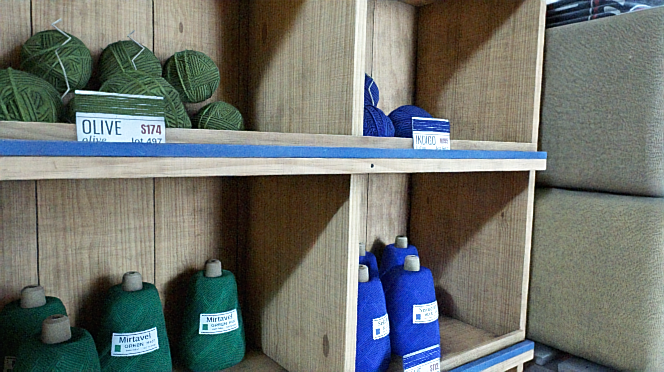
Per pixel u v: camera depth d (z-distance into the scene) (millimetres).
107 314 758
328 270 776
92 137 493
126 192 857
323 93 772
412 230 1290
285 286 885
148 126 527
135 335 754
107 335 757
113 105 505
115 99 506
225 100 953
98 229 834
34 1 750
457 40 1153
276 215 903
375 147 732
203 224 948
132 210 865
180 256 926
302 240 835
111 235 848
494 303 1094
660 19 913
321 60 774
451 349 1004
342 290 749
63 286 809
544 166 981
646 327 948
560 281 1066
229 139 588
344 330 748
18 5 739
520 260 1038
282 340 900
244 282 1014
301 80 822
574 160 1045
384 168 716
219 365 847
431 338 931
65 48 694
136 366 754
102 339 763
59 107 515
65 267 809
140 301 765
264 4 914
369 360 835
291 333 874
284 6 857
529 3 1003
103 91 545
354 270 744
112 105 504
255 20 944
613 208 991
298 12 822
